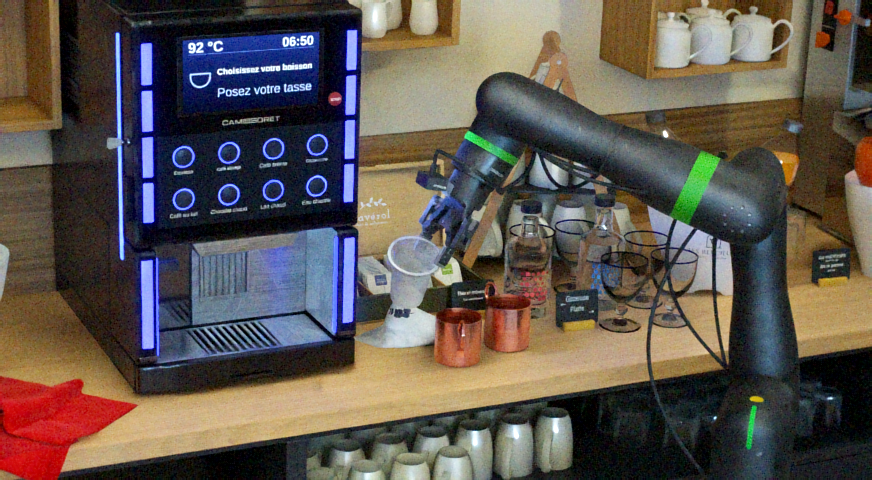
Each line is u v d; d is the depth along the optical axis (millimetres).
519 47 4083
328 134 3280
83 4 3335
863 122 4293
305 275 3531
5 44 3602
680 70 4031
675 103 4297
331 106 3267
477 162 3298
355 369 3464
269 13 3179
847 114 4267
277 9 3212
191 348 3369
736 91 4356
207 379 3324
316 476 3413
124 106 3167
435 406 3377
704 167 3112
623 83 4222
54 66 3460
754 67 4109
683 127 4302
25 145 3694
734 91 4354
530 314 3575
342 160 3309
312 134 3267
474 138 3306
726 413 3240
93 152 3382
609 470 3712
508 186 3322
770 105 4384
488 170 3299
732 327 3386
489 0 4017
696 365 3594
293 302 3538
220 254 3435
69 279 3653
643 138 3141
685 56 4025
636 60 4030
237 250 3300
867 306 3867
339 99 3264
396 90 3993
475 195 3317
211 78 3157
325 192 3313
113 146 3161
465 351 3478
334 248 3382
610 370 3513
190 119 3167
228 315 3490
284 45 3193
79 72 3412
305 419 3273
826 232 4318
